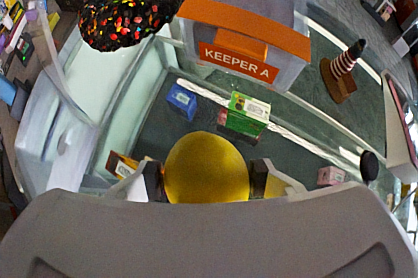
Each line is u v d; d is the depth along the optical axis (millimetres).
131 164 272
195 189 91
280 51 136
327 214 58
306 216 58
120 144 523
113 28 147
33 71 187
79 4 208
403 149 140
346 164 646
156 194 97
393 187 1171
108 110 388
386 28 2000
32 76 184
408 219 1087
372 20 1916
